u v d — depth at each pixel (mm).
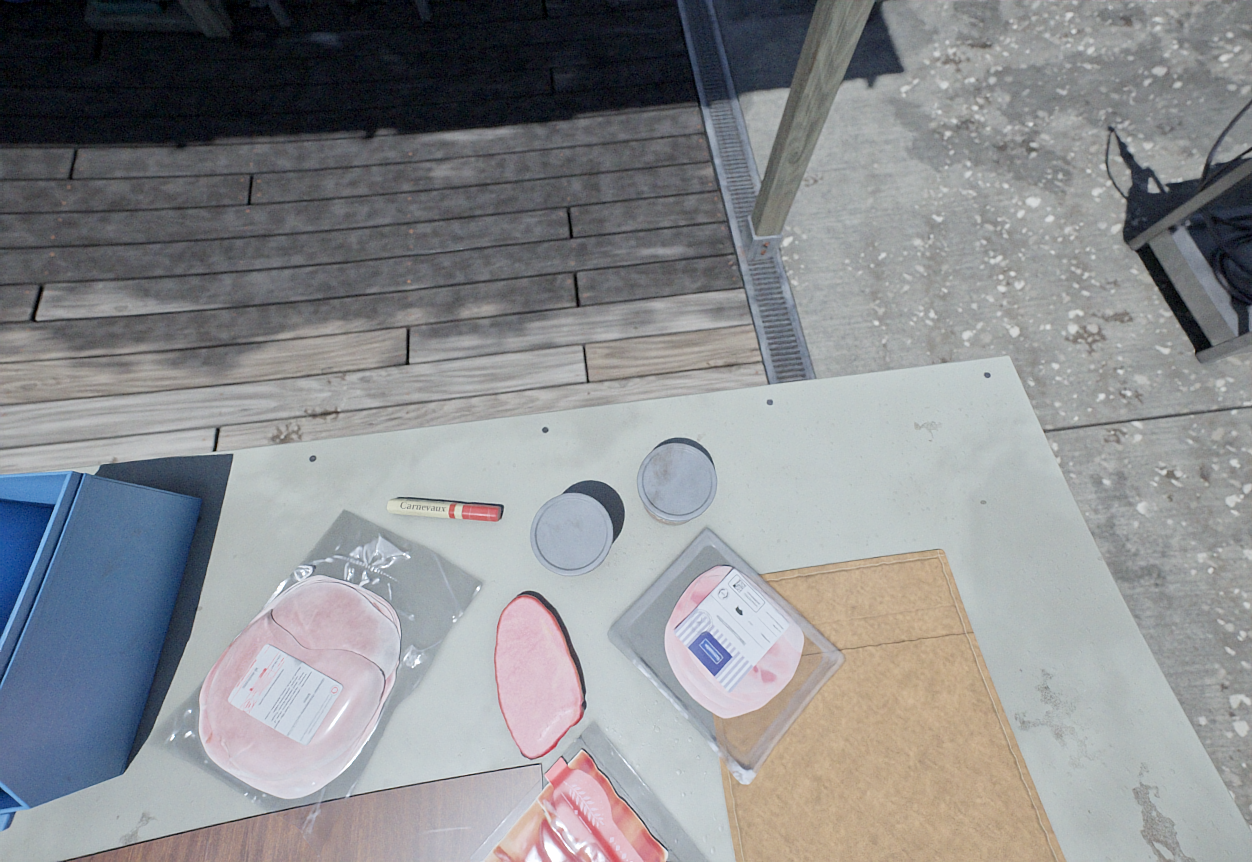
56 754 446
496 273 1716
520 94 1997
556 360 1603
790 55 2059
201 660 526
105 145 1893
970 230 1764
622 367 1594
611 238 1763
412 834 473
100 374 1592
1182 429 1514
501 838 470
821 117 1241
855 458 594
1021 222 1772
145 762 498
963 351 1607
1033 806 480
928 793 482
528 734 487
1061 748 497
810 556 557
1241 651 1320
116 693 488
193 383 1582
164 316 1661
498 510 561
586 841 467
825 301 1672
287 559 559
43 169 1851
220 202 1817
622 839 468
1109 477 1467
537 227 1780
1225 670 1306
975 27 2089
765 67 2039
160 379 1586
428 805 480
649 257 1735
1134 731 502
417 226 1784
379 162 1882
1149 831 478
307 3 2155
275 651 503
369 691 497
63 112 1938
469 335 1636
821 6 1063
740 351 1611
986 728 499
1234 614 1348
